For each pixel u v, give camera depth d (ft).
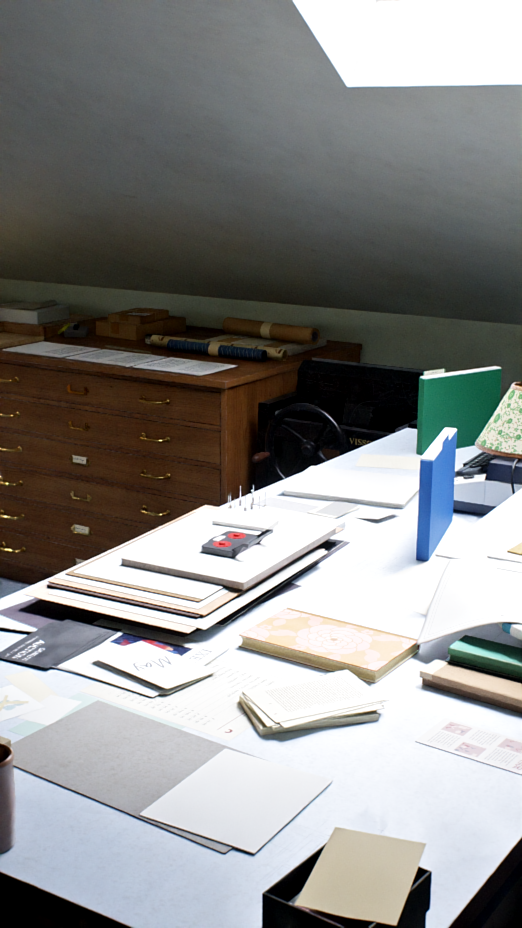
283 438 13.196
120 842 4.875
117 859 4.760
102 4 10.870
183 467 13.616
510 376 14.604
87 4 10.943
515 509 8.168
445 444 8.392
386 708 6.038
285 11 10.134
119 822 5.016
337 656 6.458
